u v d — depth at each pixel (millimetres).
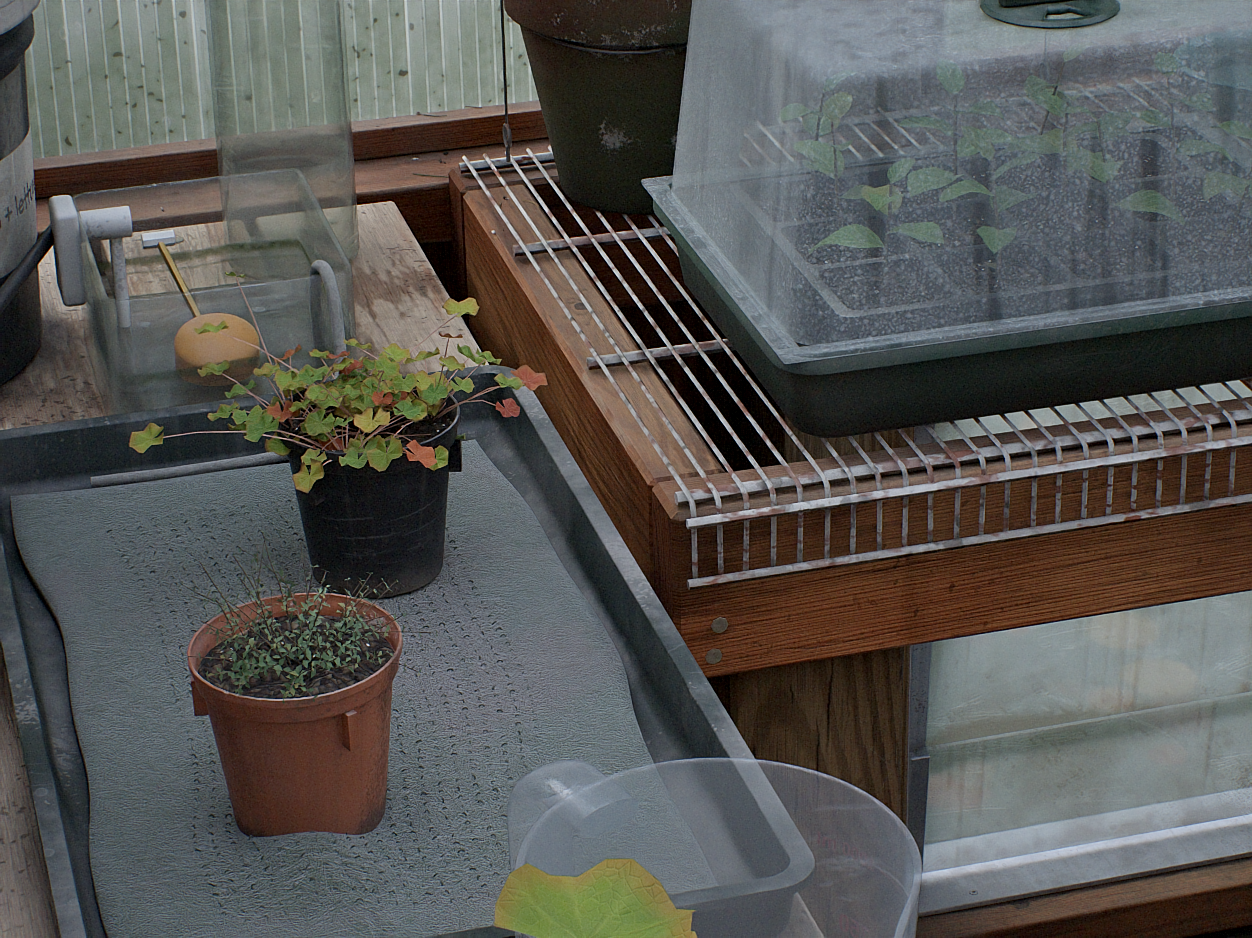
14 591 1375
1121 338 1478
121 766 1242
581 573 1384
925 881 2232
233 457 1495
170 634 1340
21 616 1357
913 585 1475
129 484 1468
